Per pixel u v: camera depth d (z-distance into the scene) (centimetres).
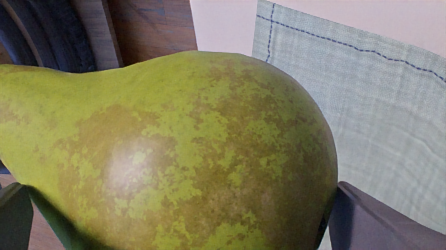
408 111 31.3
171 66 13.4
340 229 14.4
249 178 12.1
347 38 31.2
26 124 14.7
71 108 14.2
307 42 32.6
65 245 14.0
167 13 158.6
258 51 34.5
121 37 171.2
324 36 31.9
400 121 31.9
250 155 12.1
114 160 12.4
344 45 31.5
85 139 13.3
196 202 11.9
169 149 12.1
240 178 12.0
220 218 12.0
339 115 33.7
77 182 13.1
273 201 12.2
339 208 14.4
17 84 15.4
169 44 163.2
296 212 12.5
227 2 34.3
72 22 159.0
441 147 30.4
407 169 32.4
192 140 12.0
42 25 154.8
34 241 250.5
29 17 152.2
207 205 12.0
